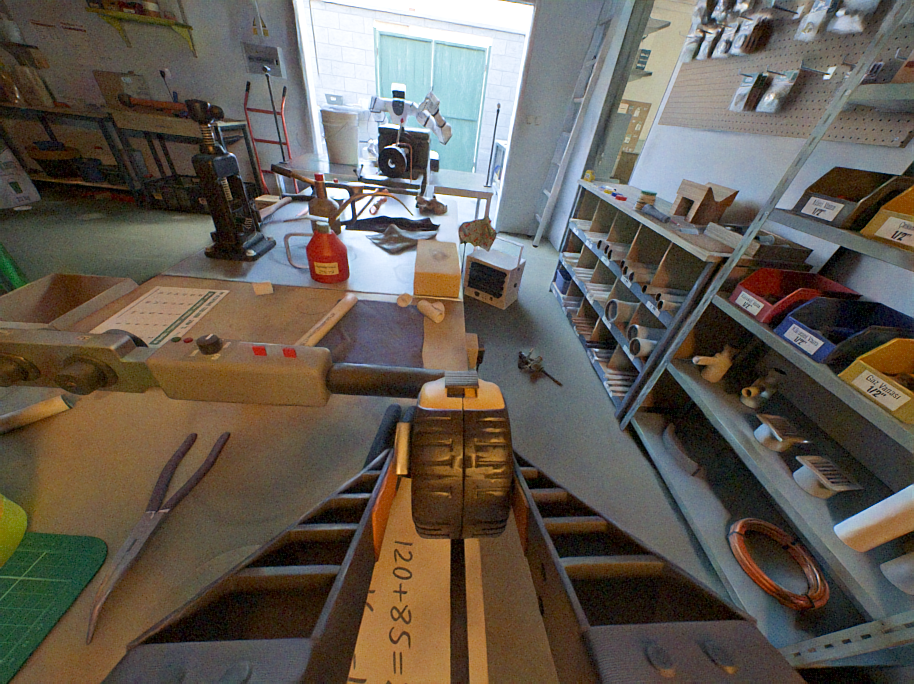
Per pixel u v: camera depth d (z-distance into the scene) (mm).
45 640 247
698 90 1739
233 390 333
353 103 5814
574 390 1809
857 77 772
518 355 2012
